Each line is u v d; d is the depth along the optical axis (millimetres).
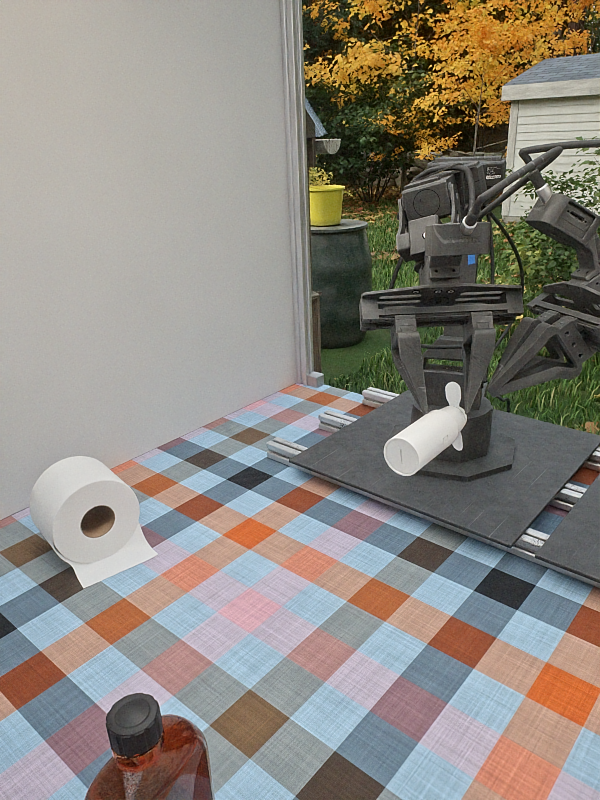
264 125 1174
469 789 539
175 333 1129
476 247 498
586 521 831
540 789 537
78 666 683
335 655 683
